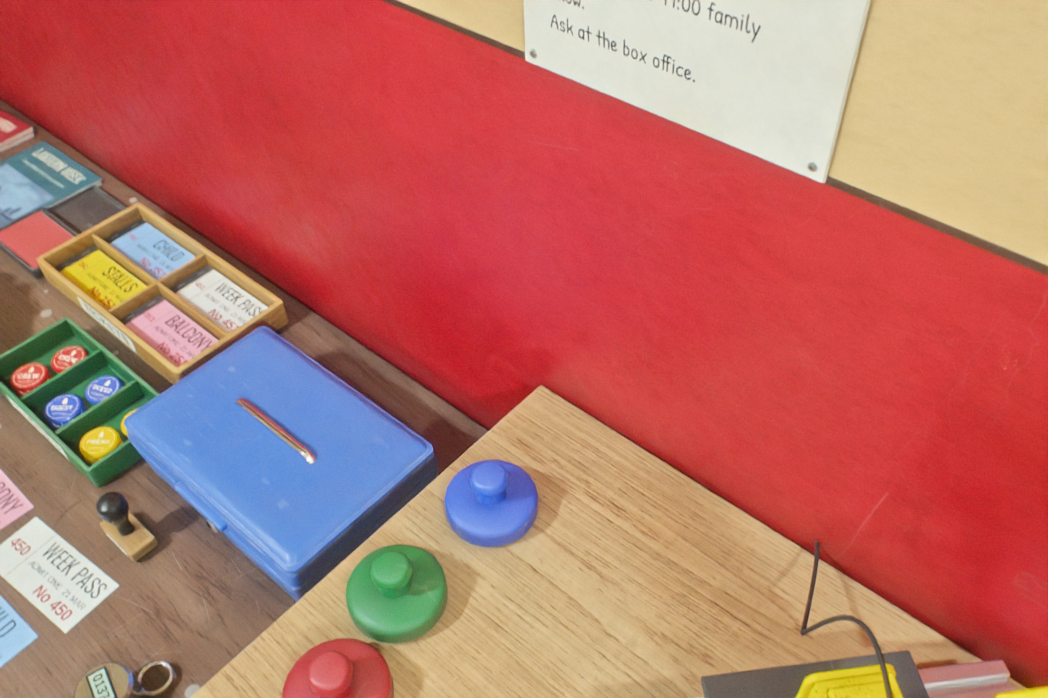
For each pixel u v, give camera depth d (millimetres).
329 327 1034
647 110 543
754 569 675
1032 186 418
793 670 584
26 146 1302
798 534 686
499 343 819
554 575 676
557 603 661
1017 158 415
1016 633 591
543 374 799
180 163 1074
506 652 636
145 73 995
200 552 837
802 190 505
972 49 401
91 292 1059
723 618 649
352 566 686
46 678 758
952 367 505
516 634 645
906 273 490
